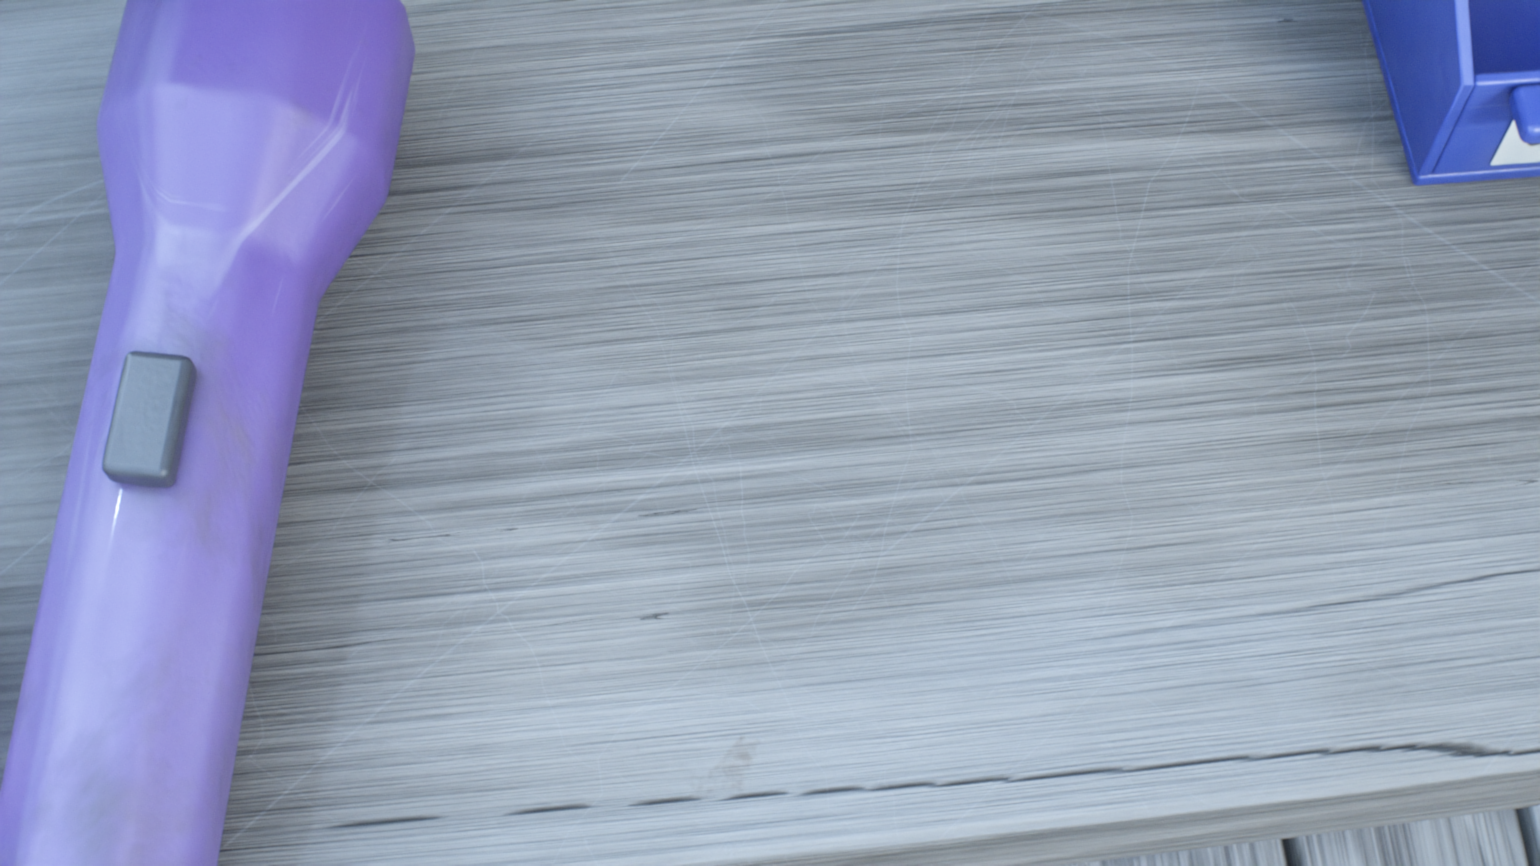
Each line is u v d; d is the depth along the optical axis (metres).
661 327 0.470
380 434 0.458
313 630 0.440
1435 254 0.480
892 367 0.466
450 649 0.439
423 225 0.479
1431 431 0.462
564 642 0.440
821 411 0.462
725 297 0.473
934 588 0.446
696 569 0.447
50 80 0.495
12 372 0.463
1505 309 0.474
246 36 0.428
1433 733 0.434
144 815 0.386
